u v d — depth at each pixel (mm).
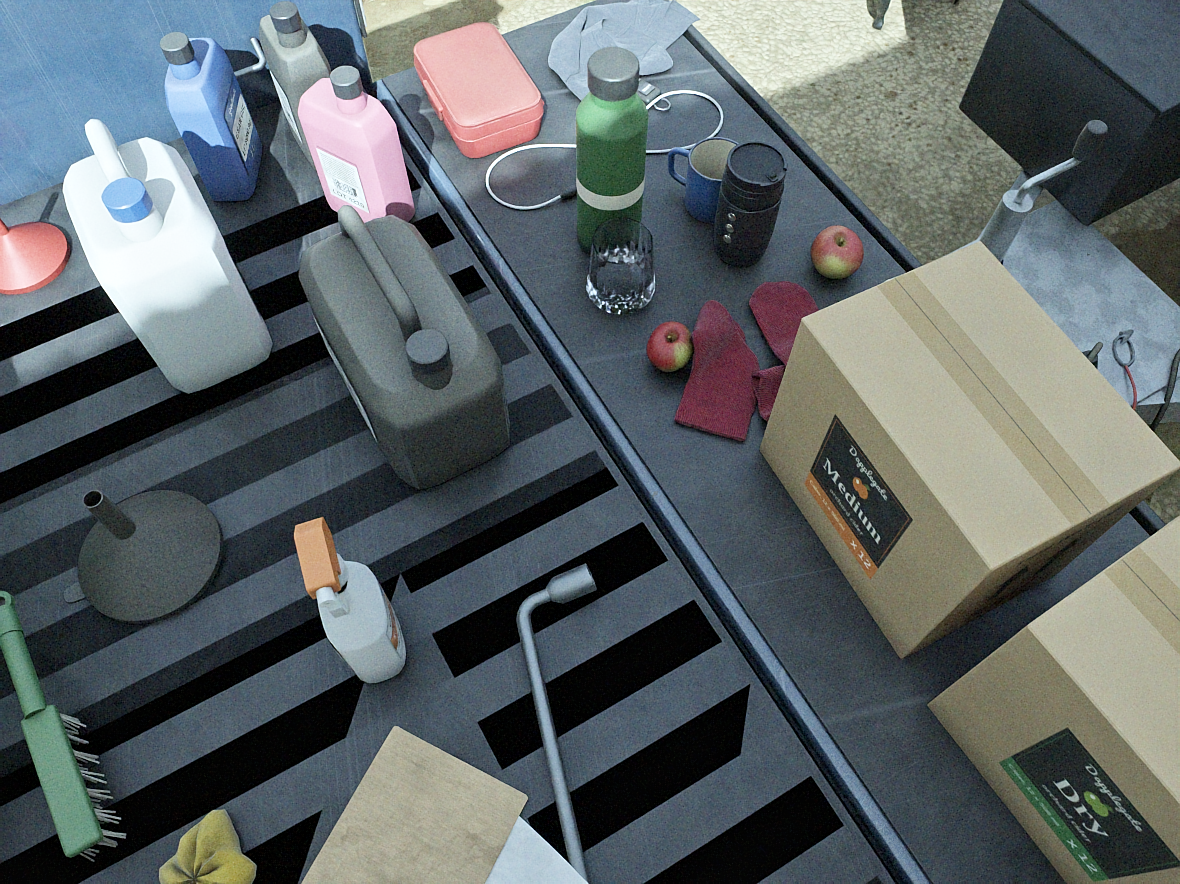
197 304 1062
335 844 927
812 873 920
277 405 1172
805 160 1411
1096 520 869
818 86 2680
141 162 1036
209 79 1193
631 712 994
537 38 1527
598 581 1064
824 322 926
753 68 2714
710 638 1034
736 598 1074
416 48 1408
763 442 1140
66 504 1105
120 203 941
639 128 1120
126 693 999
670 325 1181
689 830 938
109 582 1019
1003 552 810
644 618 1044
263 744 975
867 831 970
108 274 985
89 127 994
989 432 868
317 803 948
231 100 1254
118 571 1012
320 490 1116
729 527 1113
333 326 1031
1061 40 1579
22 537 1084
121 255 978
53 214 1327
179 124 1213
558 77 1483
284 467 1131
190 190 1031
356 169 1201
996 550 811
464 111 1339
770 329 1240
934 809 962
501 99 1351
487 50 1402
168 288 1023
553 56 1480
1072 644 771
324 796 951
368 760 968
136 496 1094
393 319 1021
